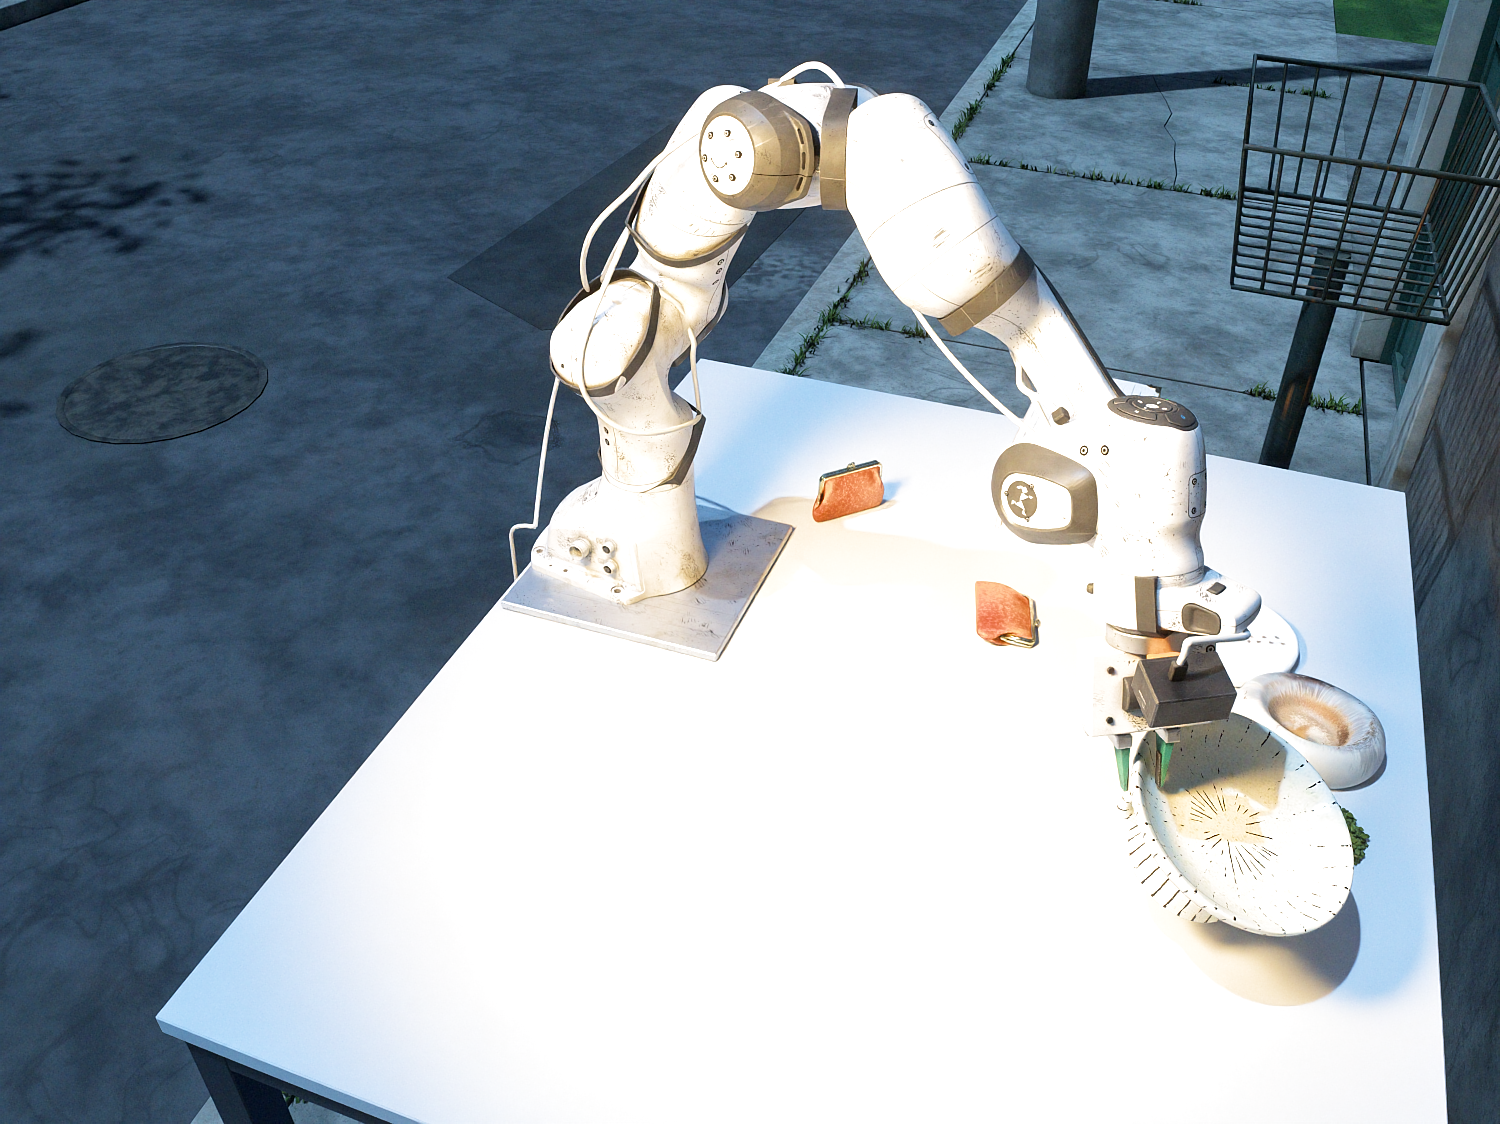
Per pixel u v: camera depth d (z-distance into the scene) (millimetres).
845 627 1569
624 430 1414
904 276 1096
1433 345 2744
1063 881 1263
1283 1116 1063
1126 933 1214
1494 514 2146
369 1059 1097
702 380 2050
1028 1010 1146
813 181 1138
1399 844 1303
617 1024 1130
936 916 1228
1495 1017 1624
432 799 1337
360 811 1322
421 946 1191
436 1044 1110
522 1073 1090
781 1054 1109
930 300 1106
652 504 1531
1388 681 1502
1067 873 1271
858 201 1106
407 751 1392
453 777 1362
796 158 1110
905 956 1191
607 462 1522
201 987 1149
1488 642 2026
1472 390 2470
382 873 1258
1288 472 1862
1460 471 2434
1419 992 1161
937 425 1950
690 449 1525
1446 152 3490
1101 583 1059
